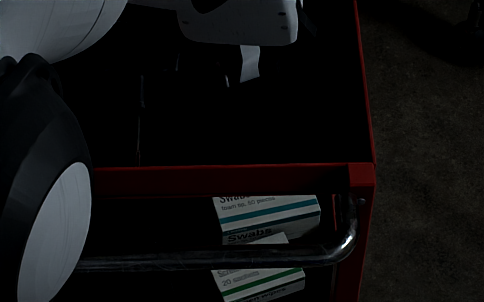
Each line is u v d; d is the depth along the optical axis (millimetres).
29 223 548
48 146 562
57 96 593
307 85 1375
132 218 1662
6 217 542
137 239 1643
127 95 1362
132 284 1605
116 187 1276
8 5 607
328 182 1285
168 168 1258
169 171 1261
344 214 1237
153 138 1330
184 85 1371
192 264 1207
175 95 1363
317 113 1354
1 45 604
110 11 706
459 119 2416
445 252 2245
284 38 1142
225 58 1192
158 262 1205
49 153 561
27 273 558
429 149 2374
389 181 2330
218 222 1606
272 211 1612
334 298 1397
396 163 2354
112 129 1335
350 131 1341
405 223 2278
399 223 2278
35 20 628
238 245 1215
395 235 2263
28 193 548
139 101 1341
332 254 1213
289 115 1324
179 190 1284
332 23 1428
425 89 2457
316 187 1290
